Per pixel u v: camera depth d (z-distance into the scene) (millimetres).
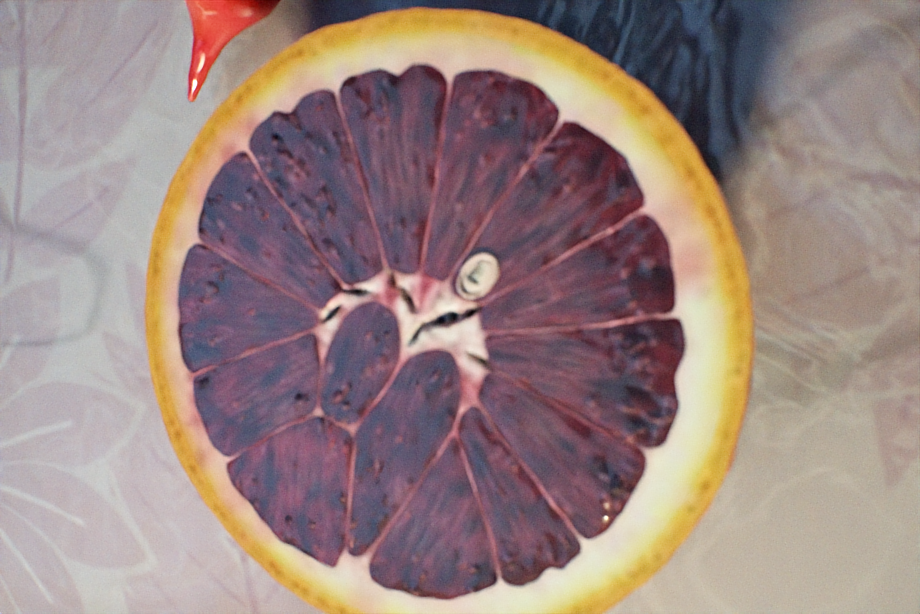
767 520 122
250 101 101
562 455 91
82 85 150
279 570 107
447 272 94
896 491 116
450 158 92
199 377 109
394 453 99
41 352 163
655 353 86
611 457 89
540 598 94
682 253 84
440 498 97
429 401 96
